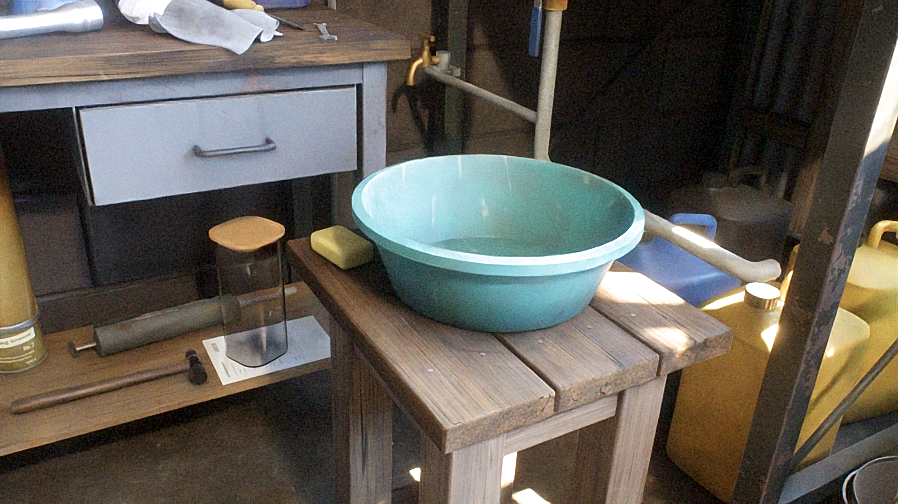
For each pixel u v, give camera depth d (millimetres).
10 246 1306
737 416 1366
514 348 781
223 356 1465
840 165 909
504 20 1876
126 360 1440
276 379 1419
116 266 1629
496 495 811
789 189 2314
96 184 1059
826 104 2087
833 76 2055
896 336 1602
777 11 2230
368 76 1215
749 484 1128
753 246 1891
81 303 1622
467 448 757
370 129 1255
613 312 859
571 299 798
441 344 781
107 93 1030
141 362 1436
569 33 1993
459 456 756
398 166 955
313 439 1561
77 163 1166
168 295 1715
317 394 1701
